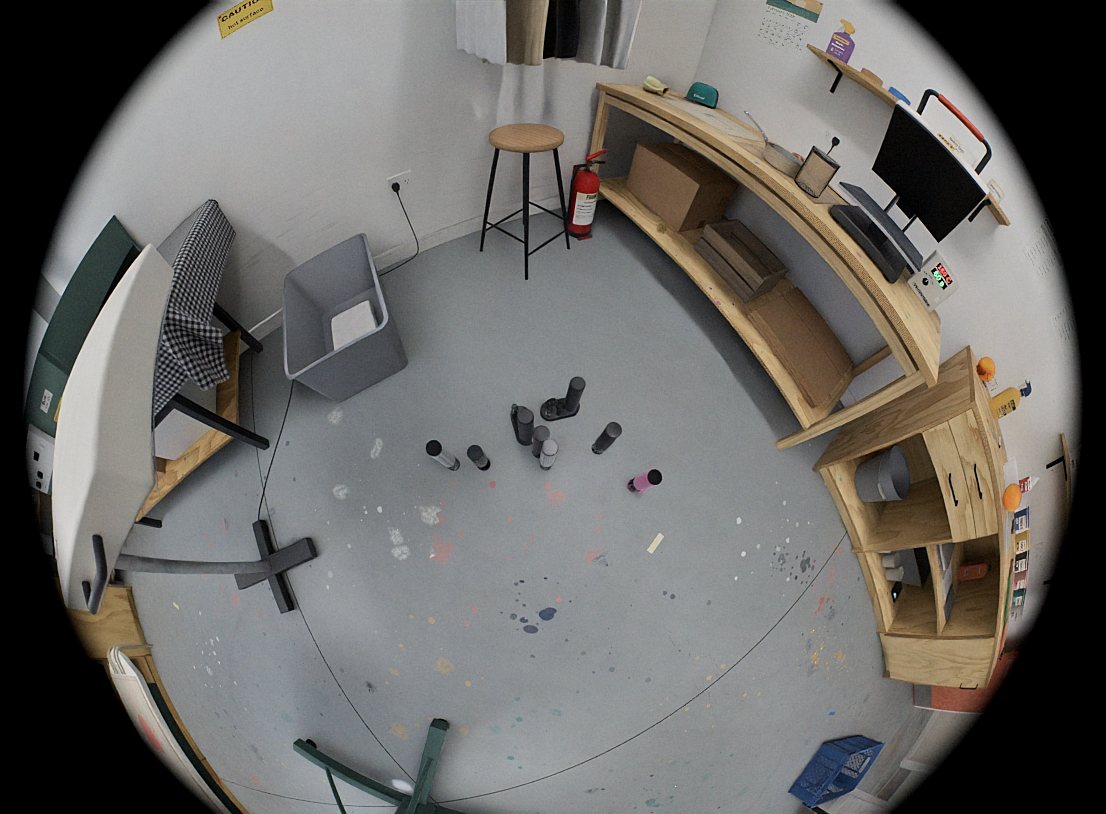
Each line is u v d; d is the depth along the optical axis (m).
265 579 0.782
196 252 0.441
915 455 0.886
